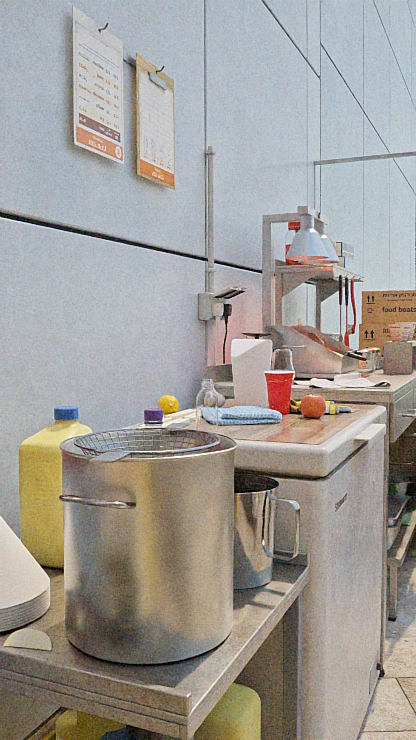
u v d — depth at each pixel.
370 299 3.074
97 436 1.070
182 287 2.129
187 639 0.889
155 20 1.926
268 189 2.897
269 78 2.884
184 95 2.114
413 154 3.371
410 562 3.004
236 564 1.132
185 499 0.877
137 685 0.786
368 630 1.743
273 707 1.320
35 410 1.462
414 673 2.031
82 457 0.884
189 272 2.175
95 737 1.231
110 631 0.880
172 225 2.055
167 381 2.045
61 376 1.547
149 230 1.921
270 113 2.904
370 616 1.766
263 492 1.129
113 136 1.692
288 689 1.241
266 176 2.869
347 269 2.951
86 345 1.639
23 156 1.406
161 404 1.700
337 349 2.643
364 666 1.703
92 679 0.811
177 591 0.879
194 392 2.229
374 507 1.779
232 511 0.951
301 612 1.244
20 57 1.387
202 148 2.249
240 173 2.582
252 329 2.741
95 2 1.639
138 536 0.865
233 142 2.509
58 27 1.504
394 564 2.375
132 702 0.792
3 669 0.869
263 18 2.799
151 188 1.927
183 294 2.137
